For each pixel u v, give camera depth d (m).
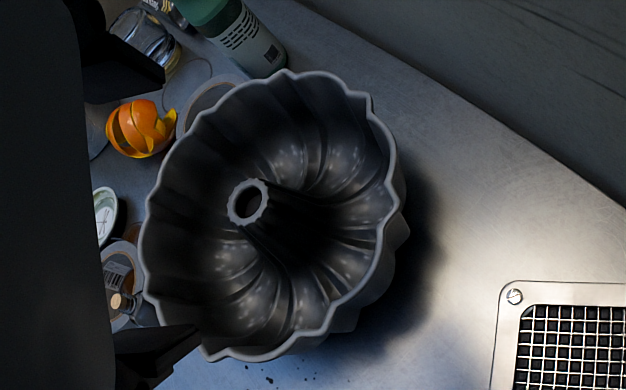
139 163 0.654
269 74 0.570
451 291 0.383
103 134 0.699
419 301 0.393
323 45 0.561
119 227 0.624
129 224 0.616
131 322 0.493
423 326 0.383
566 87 0.296
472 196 0.404
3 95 0.069
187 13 0.475
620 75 0.234
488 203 0.395
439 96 0.457
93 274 0.094
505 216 0.383
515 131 0.406
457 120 0.438
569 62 0.268
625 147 0.291
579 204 0.355
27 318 0.068
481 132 0.421
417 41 0.451
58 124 0.087
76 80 0.099
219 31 0.497
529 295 0.332
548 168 0.378
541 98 0.341
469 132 0.427
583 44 0.240
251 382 0.441
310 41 0.575
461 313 0.372
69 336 0.080
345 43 0.545
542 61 0.294
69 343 0.080
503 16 0.287
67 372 0.077
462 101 0.442
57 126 0.087
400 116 0.471
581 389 0.299
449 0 0.326
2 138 0.068
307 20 0.593
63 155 0.088
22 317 0.067
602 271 0.328
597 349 0.304
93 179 0.701
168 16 0.698
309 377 0.415
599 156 0.336
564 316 0.312
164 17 0.729
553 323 0.314
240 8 0.497
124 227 0.619
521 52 0.308
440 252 0.400
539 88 0.330
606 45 0.223
